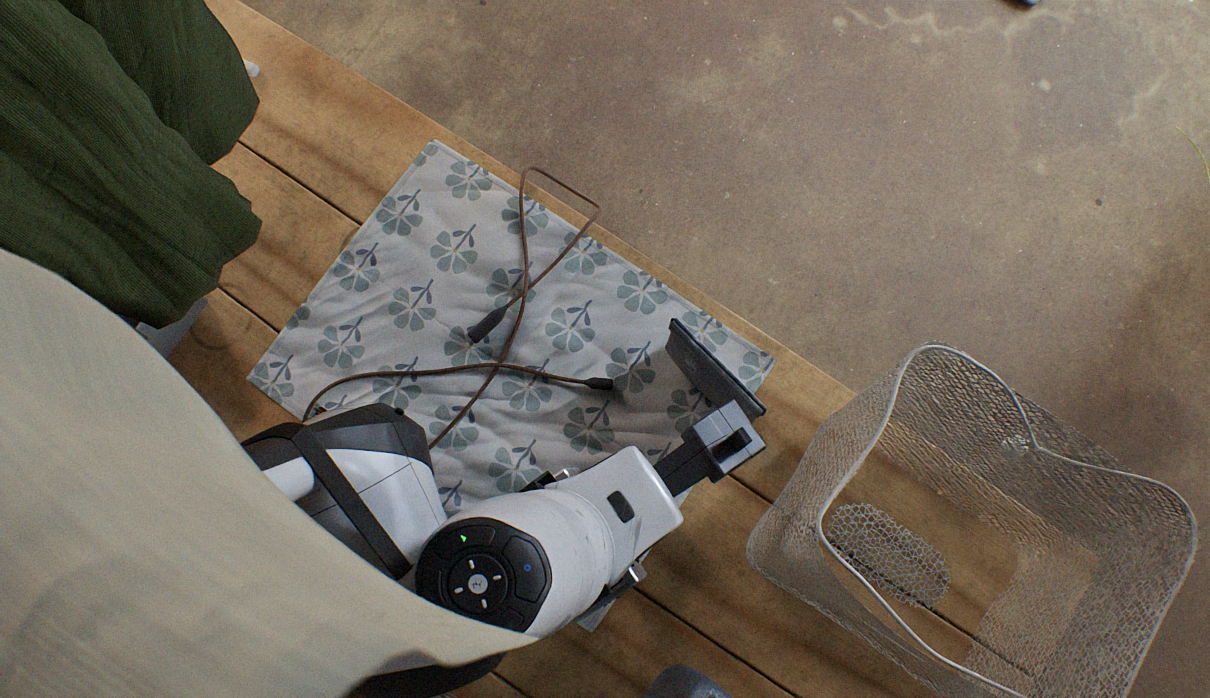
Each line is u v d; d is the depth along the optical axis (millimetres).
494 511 491
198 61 655
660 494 615
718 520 814
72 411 172
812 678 779
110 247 588
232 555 114
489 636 223
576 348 853
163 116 664
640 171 1824
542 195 892
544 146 1839
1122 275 1769
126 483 113
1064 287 1763
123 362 211
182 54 628
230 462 247
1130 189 1818
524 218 886
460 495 820
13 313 175
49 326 185
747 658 784
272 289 870
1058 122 1856
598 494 613
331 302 865
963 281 1766
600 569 578
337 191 895
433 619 210
